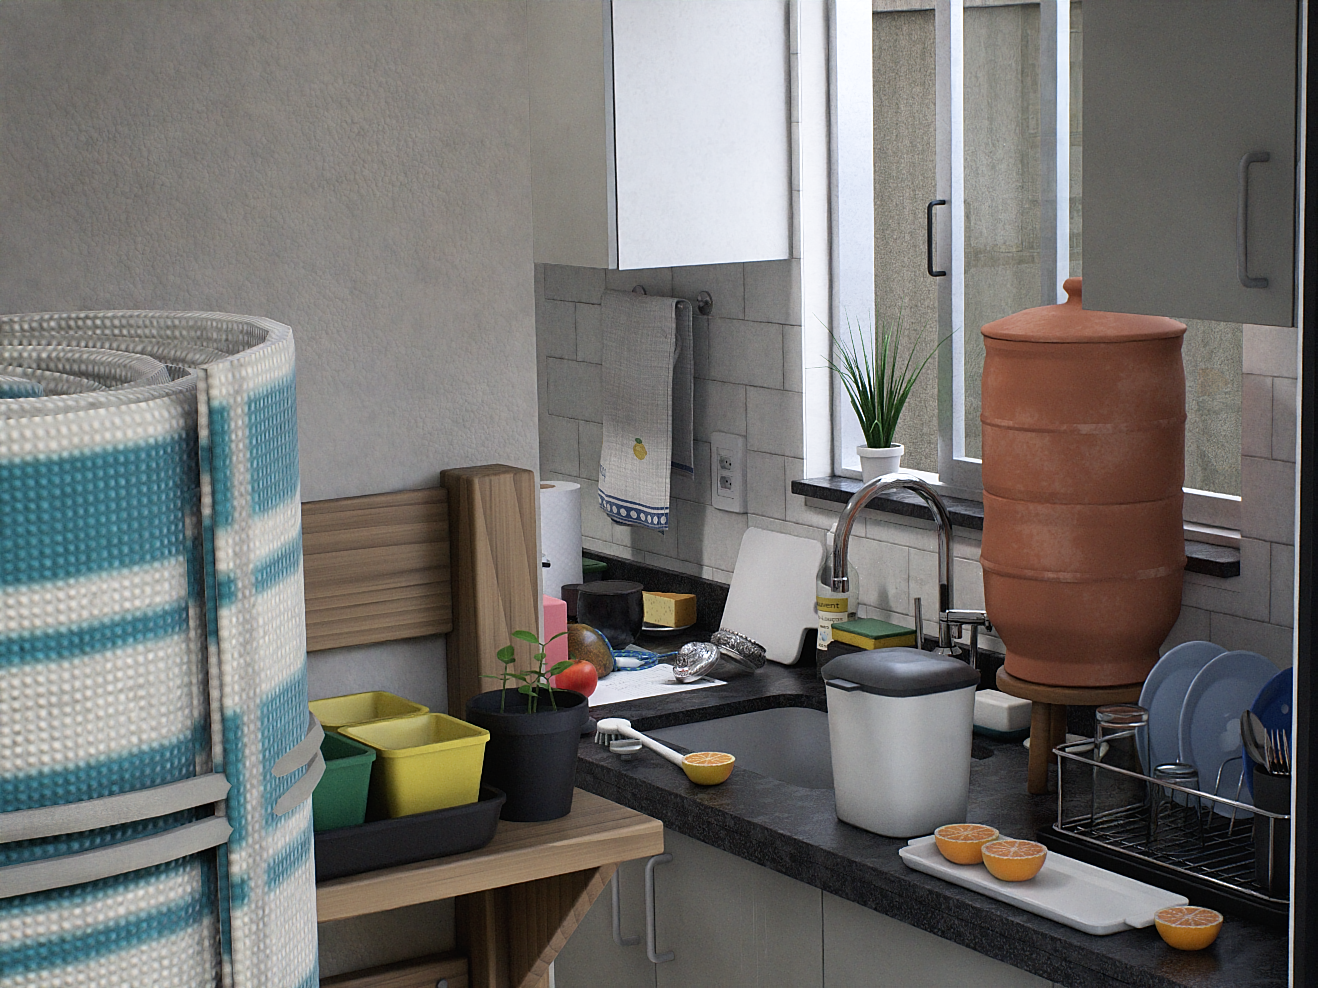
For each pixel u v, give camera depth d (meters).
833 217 3.974
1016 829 3.092
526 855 1.499
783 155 3.946
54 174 1.493
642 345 4.210
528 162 1.657
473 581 1.621
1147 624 3.175
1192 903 2.803
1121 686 3.201
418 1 1.603
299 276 1.582
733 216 3.911
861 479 3.982
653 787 3.327
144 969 0.743
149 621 0.733
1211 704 3.012
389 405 1.624
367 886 1.445
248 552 0.749
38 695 0.714
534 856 1.502
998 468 3.193
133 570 0.728
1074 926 2.721
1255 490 3.230
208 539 0.740
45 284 1.498
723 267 4.134
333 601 1.600
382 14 1.591
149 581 0.732
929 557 3.777
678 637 4.206
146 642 0.733
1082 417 3.116
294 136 1.570
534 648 1.646
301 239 1.580
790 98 3.941
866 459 3.849
